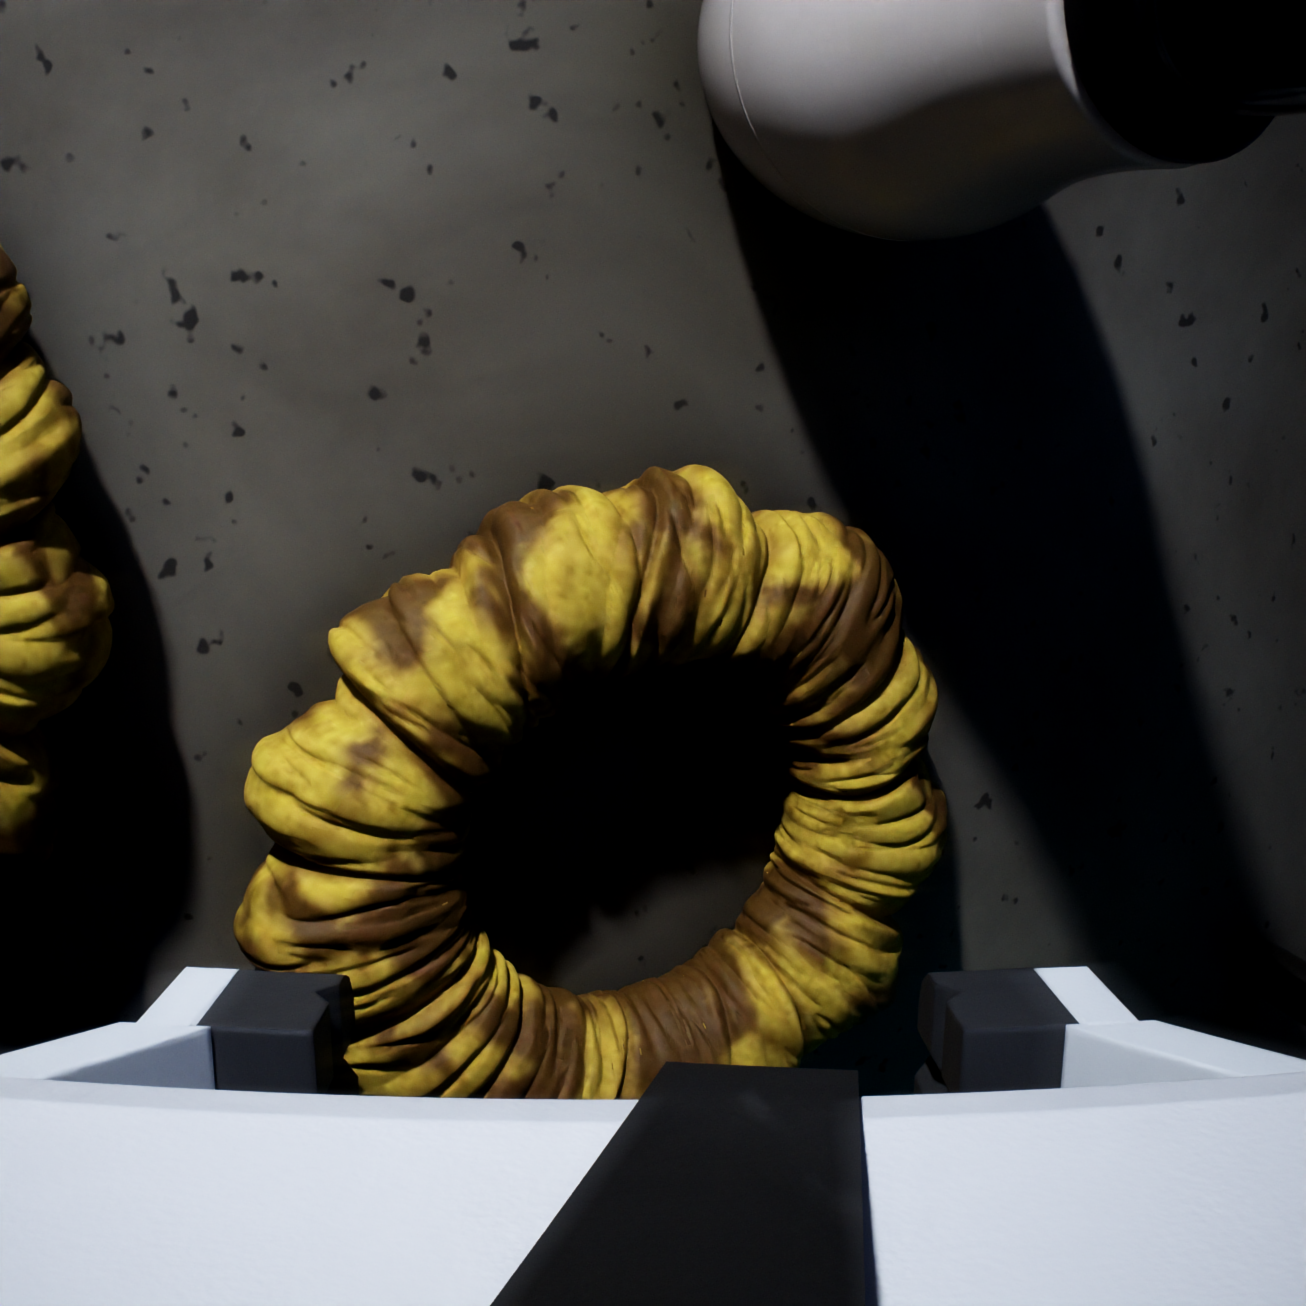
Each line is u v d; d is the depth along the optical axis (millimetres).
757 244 203
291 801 180
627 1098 207
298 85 174
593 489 192
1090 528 239
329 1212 63
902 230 175
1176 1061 101
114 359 175
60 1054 101
